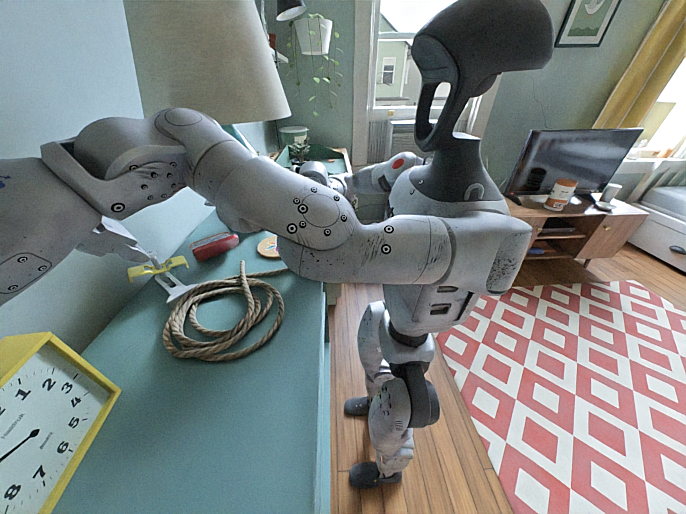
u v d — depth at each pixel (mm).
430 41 228
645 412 1049
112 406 289
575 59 1546
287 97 1616
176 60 365
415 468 912
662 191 1913
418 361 523
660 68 1478
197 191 196
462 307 377
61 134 361
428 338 532
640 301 1578
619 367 1216
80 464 245
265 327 381
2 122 296
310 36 1183
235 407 287
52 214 139
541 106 1701
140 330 380
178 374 321
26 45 321
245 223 194
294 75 1546
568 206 1634
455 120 256
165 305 423
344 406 1079
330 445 974
